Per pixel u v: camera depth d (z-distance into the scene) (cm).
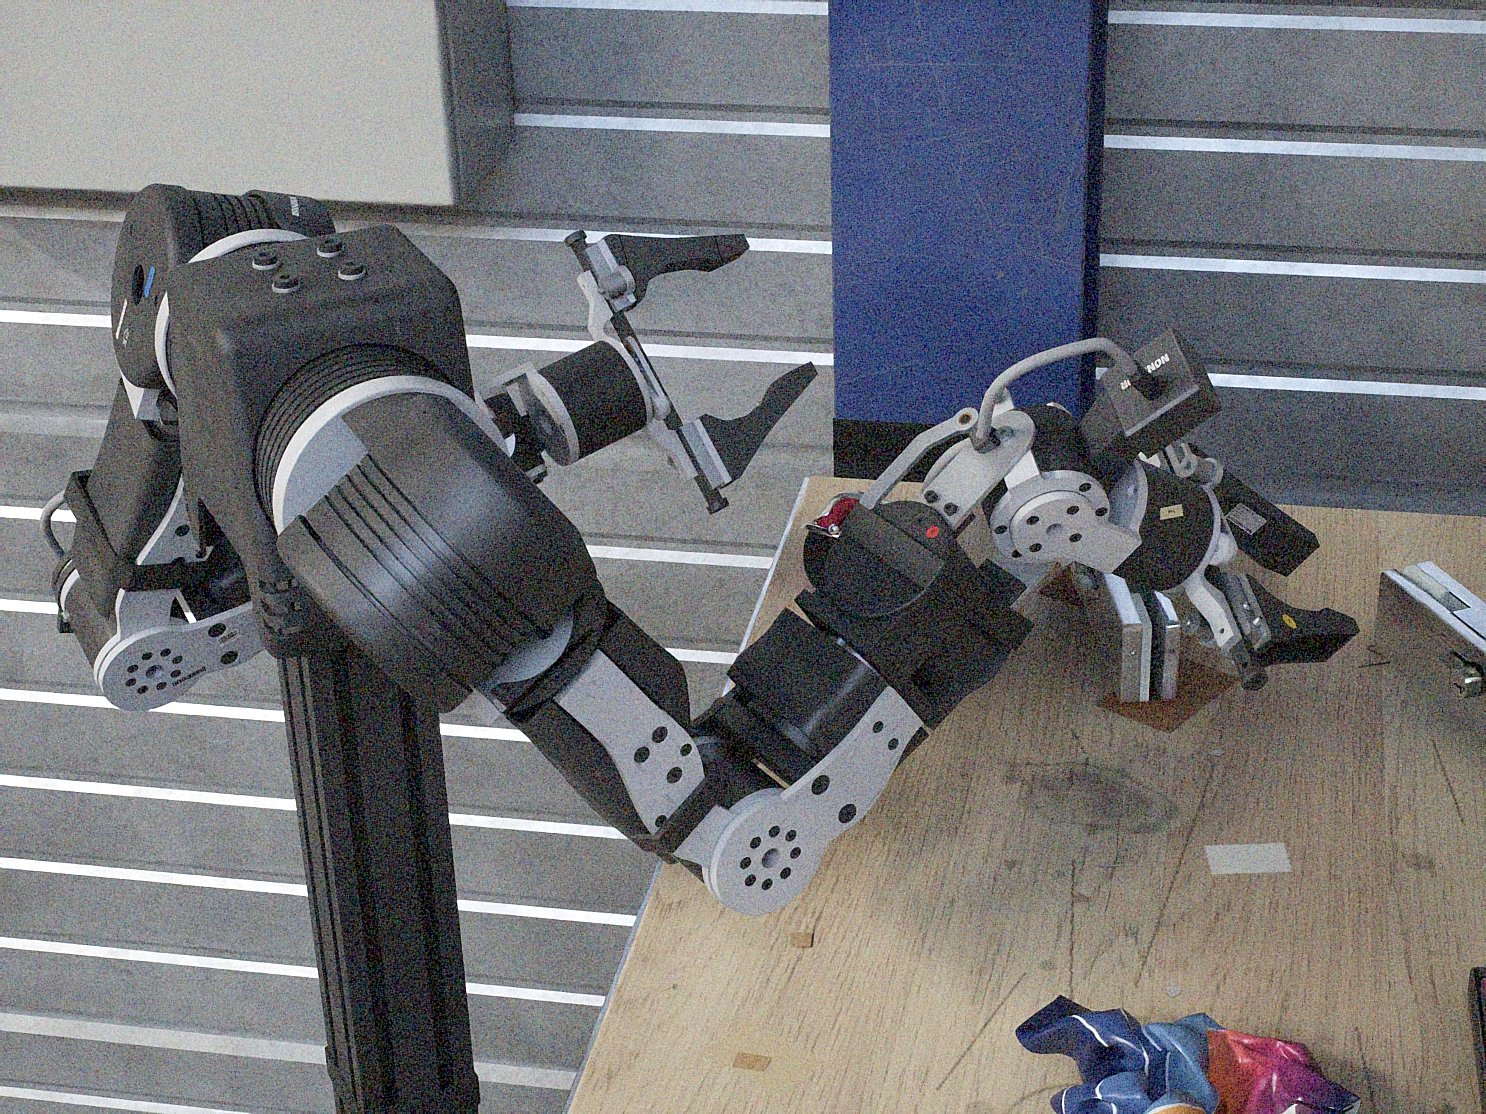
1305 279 183.0
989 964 128.6
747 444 154.5
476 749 215.2
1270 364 186.7
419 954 133.8
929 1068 122.0
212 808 223.3
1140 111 179.6
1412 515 167.2
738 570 202.6
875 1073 121.8
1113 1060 119.0
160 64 175.8
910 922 131.7
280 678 130.2
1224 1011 124.9
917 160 167.3
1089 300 185.5
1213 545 129.1
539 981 225.6
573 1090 121.7
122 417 137.6
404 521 105.3
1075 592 160.0
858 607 121.8
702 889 134.7
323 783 127.0
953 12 162.4
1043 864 135.7
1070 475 122.8
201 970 232.1
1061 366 172.1
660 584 204.5
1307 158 178.9
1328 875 134.1
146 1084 239.8
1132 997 126.0
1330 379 186.6
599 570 205.0
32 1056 240.9
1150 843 137.0
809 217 187.8
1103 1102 113.6
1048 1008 119.9
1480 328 182.2
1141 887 133.7
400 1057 136.0
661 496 200.8
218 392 115.7
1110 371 124.9
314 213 132.9
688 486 200.0
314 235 131.8
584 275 154.2
